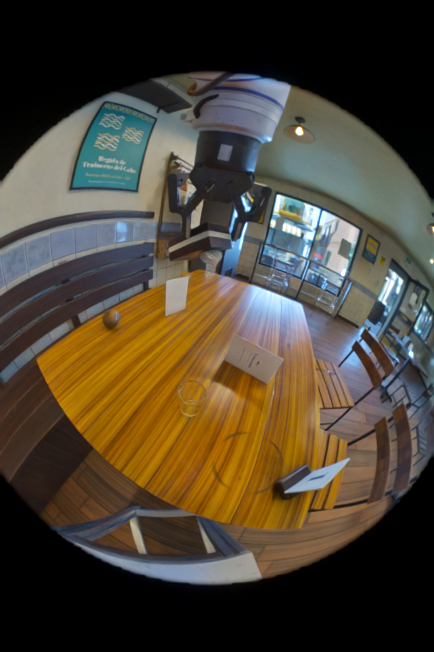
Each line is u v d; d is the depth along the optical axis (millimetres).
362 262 2187
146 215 898
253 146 82
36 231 287
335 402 625
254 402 297
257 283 3602
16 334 345
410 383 1336
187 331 452
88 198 461
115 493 394
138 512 295
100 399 232
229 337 463
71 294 625
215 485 157
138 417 229
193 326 476
